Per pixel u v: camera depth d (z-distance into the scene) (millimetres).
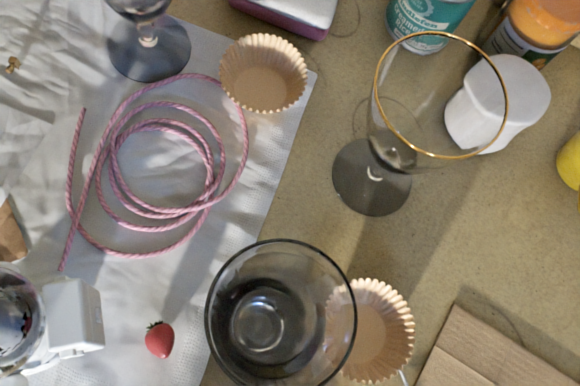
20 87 481
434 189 512
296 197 489
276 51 510
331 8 518
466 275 490
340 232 485
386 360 444
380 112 341
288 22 525
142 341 431
